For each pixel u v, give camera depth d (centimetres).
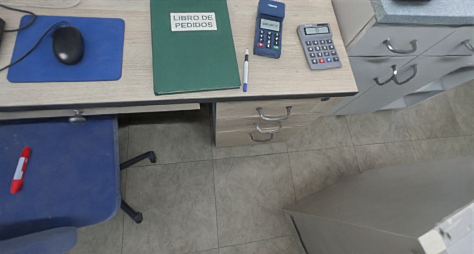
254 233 114.8
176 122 127.1
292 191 125.2
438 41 69.8
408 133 151.2
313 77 61.9
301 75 61.4
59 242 45.9
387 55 74.2
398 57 76.4
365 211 63.1
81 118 53.0
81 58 51.4
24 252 37.9
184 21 58.6
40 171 66.9
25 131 69.9
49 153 68.9
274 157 129.9
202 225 112.0
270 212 119.5
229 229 113.5
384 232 47.3
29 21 53.0
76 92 49.8
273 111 72.3
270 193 122.8
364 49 68.9
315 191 127.3
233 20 63.8
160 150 120.6
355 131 144.7
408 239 41.6
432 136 153.6
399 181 78.0
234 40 61.5
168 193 114.3
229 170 123.2
